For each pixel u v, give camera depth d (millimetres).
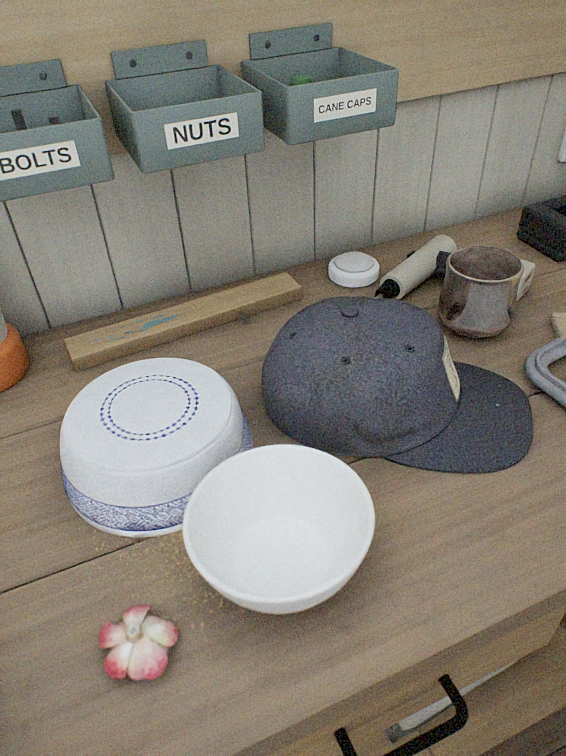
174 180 703
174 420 509
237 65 643
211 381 552
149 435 496
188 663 414
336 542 463
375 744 950
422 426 534
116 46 586
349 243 863
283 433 583
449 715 978
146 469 470
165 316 717
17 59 559
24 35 551
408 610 436
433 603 440
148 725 384
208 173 714
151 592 457
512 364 649
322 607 441
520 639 522
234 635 428
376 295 733
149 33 591
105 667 403
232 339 708
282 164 746
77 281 728
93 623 439
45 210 663
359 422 521
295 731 394
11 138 481
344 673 404
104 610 447
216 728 381
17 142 485
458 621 428
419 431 538
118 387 546
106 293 753
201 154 553
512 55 774
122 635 406
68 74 584
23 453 578
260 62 648
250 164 729
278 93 571
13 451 580
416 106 775
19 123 556
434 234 893
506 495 513
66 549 490
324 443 550
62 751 375
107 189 677
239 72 648
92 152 513
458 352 670
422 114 785
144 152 531
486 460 535
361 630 426
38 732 384
